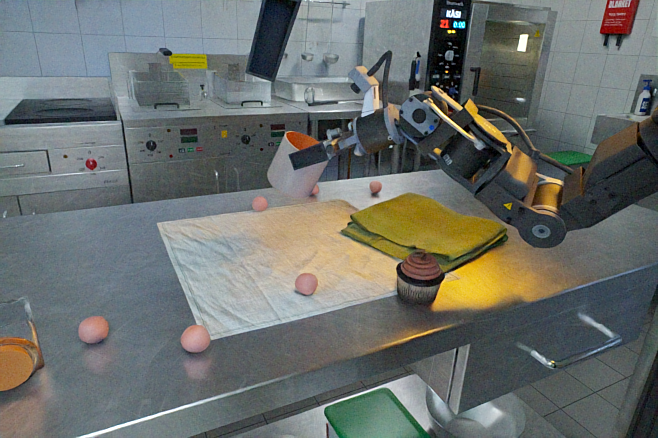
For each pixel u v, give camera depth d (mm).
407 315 578
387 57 616
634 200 524
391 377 1782
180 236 770
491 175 603
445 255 683
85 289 604
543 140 3399
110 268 660
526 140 622
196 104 2215
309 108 2224
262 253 724
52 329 521
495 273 693
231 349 501
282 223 842
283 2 339
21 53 2158
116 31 2301
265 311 571
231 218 855
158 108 2033
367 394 1188
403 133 626
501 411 1271
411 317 574
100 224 808
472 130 614
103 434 392
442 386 668
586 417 1623
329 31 2810
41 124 1733
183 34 2446
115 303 576
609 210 540
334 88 2508
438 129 604
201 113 1971
